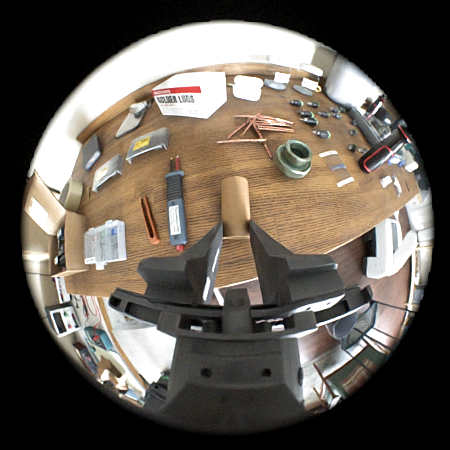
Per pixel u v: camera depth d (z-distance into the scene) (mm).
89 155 179
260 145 170
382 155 94
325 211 150
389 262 559
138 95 206
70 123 125
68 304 290
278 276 60
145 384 240
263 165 164
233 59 175
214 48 129
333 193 153
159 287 61
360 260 938
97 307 289
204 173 166
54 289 265
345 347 630
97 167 190
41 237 243
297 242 146
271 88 205
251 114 183
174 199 149
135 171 175
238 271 145
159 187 166
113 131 211
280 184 158
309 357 800
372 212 144
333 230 145
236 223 121
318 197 153
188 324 57
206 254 79
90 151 182
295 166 130
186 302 54
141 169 175
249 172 163
